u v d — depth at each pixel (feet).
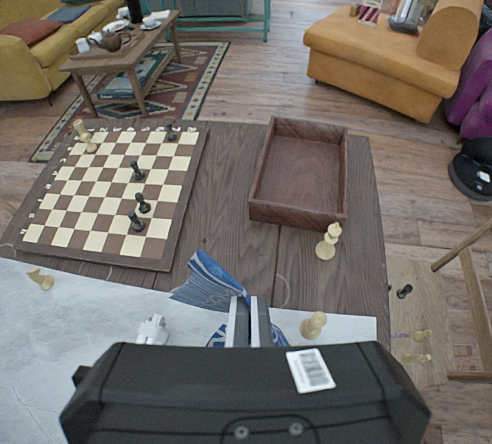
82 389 0.236
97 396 0.220
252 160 2.028
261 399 0.227
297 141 2.097
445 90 4.764
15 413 1.139
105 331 1.384
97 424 0.200
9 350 1.295
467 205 4.786
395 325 2.295
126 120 2.314
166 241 1.631
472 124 4.997
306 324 1.359
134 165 1.781
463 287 3.932
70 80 7.331
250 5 8.894
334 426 0.204
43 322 1.390
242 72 7.072
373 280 1.543
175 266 1.597
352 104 6.336
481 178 4.855
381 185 5.016
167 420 0.209
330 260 1.614
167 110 6.187
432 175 5.172
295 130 2.052
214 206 1.816
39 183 1.952
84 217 1.723
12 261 1.589
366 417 0.210
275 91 6.569
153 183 1.864
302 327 1.381
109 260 1.562
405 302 2.402
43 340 1.336
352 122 5.966
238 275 1.570
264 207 1.612
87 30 6.973
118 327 1.399
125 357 0.268
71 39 6.444
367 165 2.009
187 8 8.541
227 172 1.968
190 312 1.454
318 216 1.578
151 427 0.200
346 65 5.754
